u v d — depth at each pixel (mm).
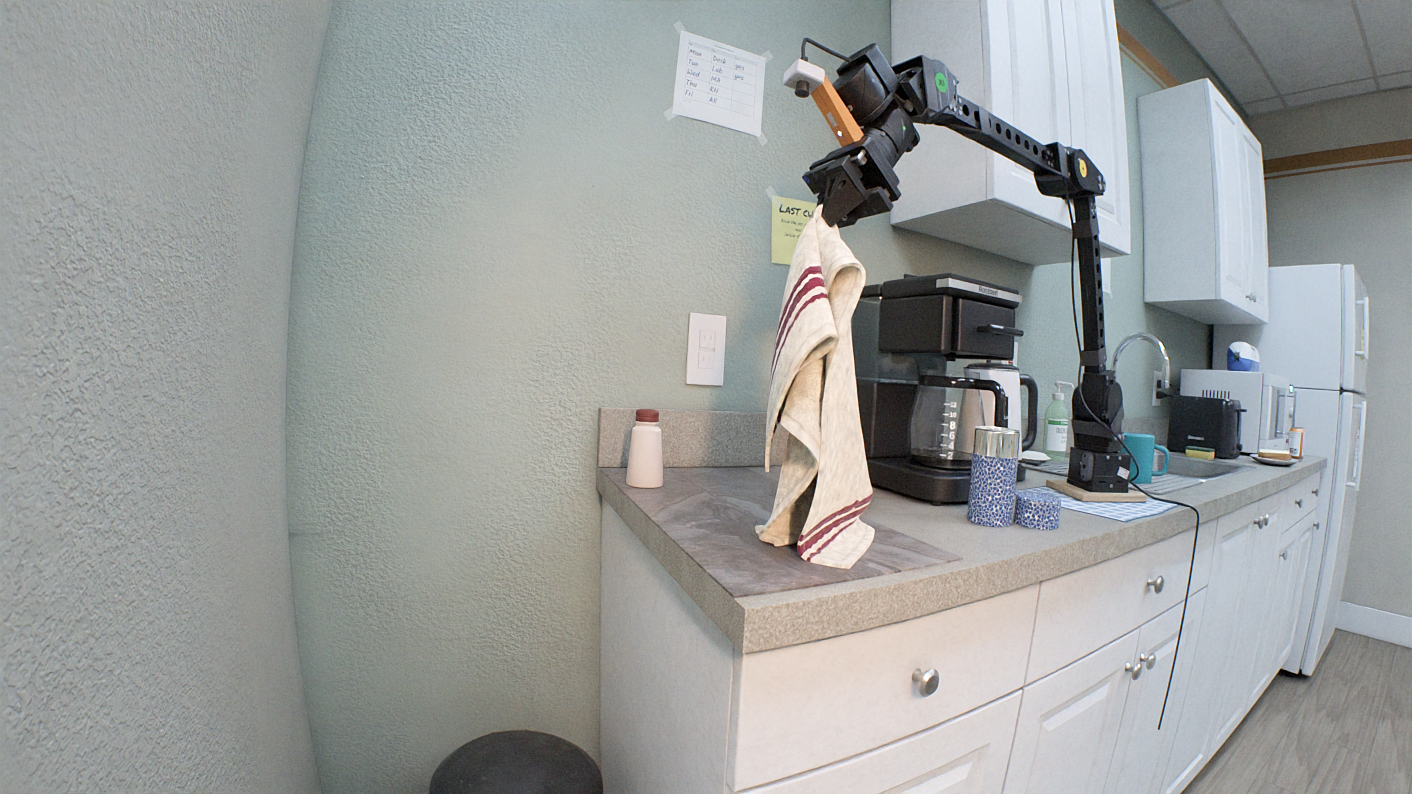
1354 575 1975
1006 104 1039
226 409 573
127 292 343
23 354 211
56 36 196
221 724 482
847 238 1263
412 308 893
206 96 439
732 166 1136
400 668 893
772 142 1173
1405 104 1663
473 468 948
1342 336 1623
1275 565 1342
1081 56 1180
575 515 1030
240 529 608
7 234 186
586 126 1006
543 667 1009
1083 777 810
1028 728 707
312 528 826
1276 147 2453
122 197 319
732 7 1120
